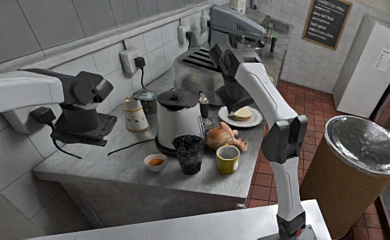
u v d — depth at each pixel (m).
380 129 1.558
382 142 1.405
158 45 1.071
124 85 0.900
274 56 1.945
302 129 0.524
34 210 0.646
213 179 0.781
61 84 0.429
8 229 0.669
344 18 3.096
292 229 0.615
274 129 0.474
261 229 0.714
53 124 0.592
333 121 1.415
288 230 0.616
